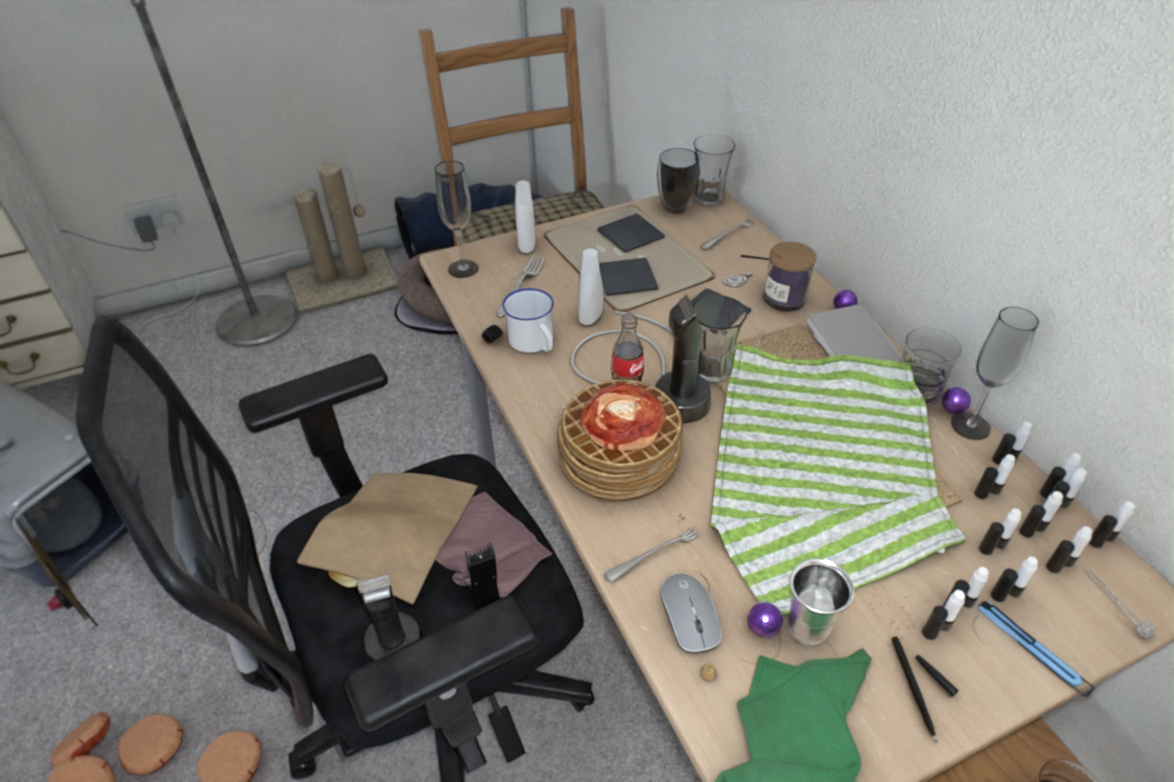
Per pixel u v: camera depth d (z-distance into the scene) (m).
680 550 1.123
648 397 1.179
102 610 1.905
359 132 2.660
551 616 1.373
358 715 1.027
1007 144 1.137
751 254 1.627
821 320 1.410
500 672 1.311
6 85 2.175
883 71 1.306
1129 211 1.006
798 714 0.951
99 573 1.977
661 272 1.578
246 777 1.596
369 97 2.603
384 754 1.665
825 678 0.981
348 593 1.399
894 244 1.402
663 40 1.902
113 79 2.271
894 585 1.082
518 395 1.342
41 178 2.349
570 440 1.169
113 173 2.422
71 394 2.421
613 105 2.252
